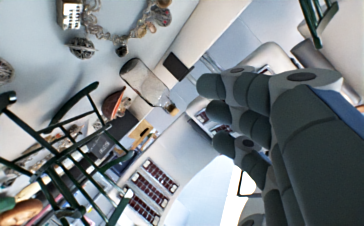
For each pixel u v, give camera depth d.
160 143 0.545
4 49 0.079
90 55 0.106
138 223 0.442
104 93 0.228
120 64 0.193
